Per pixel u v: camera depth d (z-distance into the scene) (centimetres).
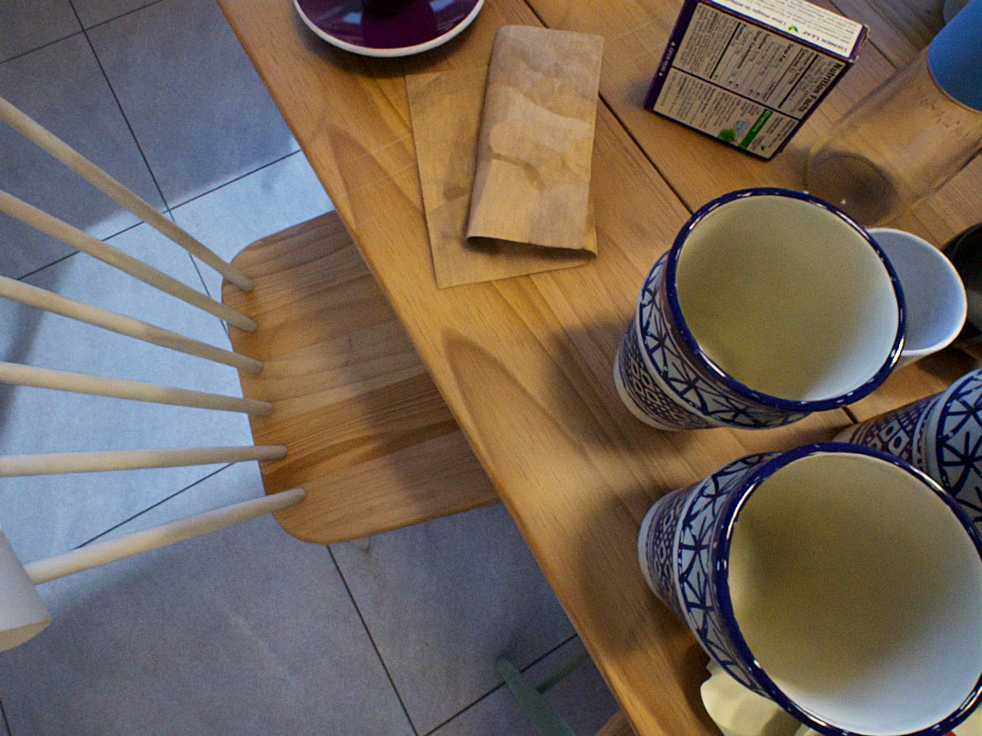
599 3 33.8
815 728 13.2
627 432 25.9
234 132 119.6
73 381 34.7
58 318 106.3
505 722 87.3
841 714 14.1
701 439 25.9
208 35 127.4
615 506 24.9
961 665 14.1
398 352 58.3
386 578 93.4
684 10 25.2
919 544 16.0
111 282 108.7
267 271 60.8
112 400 101.7
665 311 16.8
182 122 120.1
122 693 87.8
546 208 27.0
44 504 96.1
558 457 25.5
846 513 18.3
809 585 20.5
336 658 89.7
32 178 115.5
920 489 15.0
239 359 53.8
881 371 15.8
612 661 23.1
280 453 53.8
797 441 25.9
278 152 118.2
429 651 90.2
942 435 18.0
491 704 88.0
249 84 123.4
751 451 25.8
